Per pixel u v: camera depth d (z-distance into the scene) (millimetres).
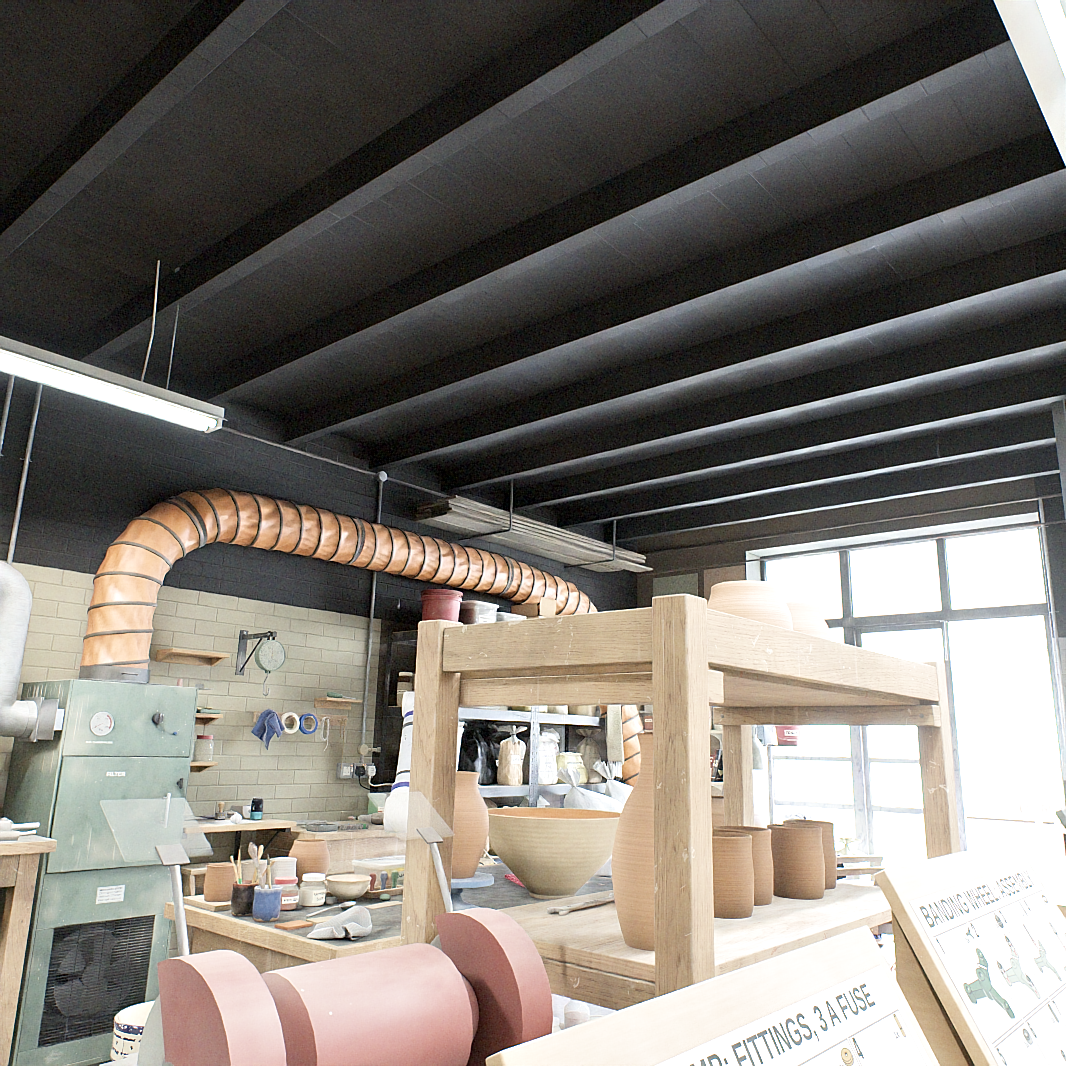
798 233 3104
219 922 2606
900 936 788
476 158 2813
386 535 5108
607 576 7322
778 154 2529
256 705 4731
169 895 3745
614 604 7341
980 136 2653
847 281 3486
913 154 2740
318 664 5064
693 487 6137
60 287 3696
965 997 739
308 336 3953
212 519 4286
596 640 1023
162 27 2326
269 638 4532
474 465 5826
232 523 4372
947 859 901
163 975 694
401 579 5625
